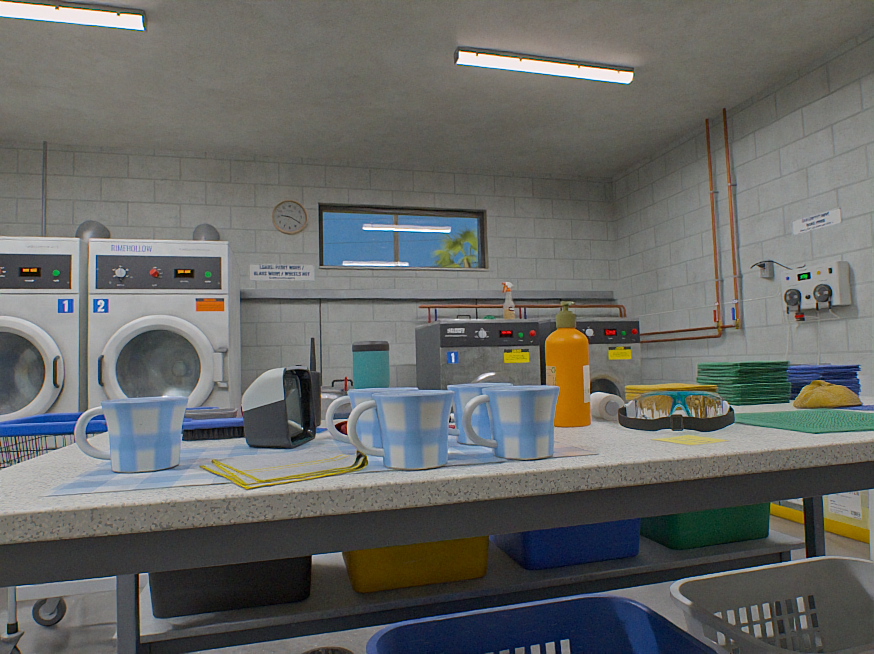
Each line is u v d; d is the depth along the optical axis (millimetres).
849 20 3221
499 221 5611
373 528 636
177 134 4546
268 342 4975
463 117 4407
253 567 1347
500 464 687
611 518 712
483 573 1501
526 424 704
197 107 4090
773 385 1390
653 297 5337
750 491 769
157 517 545
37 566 549
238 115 4244
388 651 1092
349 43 3340
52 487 619
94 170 4697
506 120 4484
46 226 4579
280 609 1337
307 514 582
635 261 5603
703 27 3270
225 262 3647
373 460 733
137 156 4790
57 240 3408
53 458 834
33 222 4556
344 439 794
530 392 698
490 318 4640
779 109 3936
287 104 4094
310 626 1351
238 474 644
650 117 4497
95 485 621
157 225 4799
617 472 676
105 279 3458
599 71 3651
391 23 3156
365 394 774
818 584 1390
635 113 4416
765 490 776
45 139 4541
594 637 1217
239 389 4425
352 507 594
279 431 849
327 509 587
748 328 4241
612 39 3375
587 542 1577
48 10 2839
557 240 5763
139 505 542
